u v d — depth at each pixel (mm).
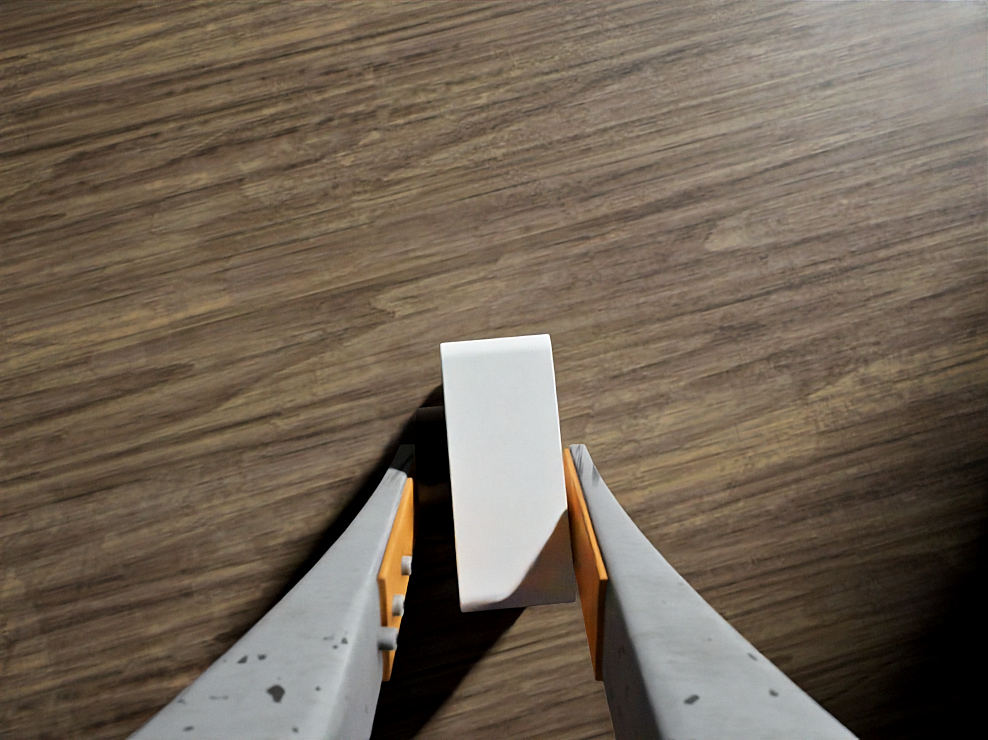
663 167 180
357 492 168
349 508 167
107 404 171
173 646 163
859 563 166
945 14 187
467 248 177
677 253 177
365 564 101
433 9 186
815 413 171
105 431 170
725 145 181
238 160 180
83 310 174
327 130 181
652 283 176
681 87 183
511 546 127
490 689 162
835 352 174
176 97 182
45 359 172
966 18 187
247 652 82
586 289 175
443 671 162
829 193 179
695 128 182
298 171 179
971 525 168
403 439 170
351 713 80
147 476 168
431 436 138
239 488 168
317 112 182
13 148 180
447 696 162
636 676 80
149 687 161
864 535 167
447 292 175
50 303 174
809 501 168
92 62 183
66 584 164
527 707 161
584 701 162
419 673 162
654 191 179
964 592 166
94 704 161
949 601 165
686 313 175
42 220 177
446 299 175
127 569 165
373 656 95
